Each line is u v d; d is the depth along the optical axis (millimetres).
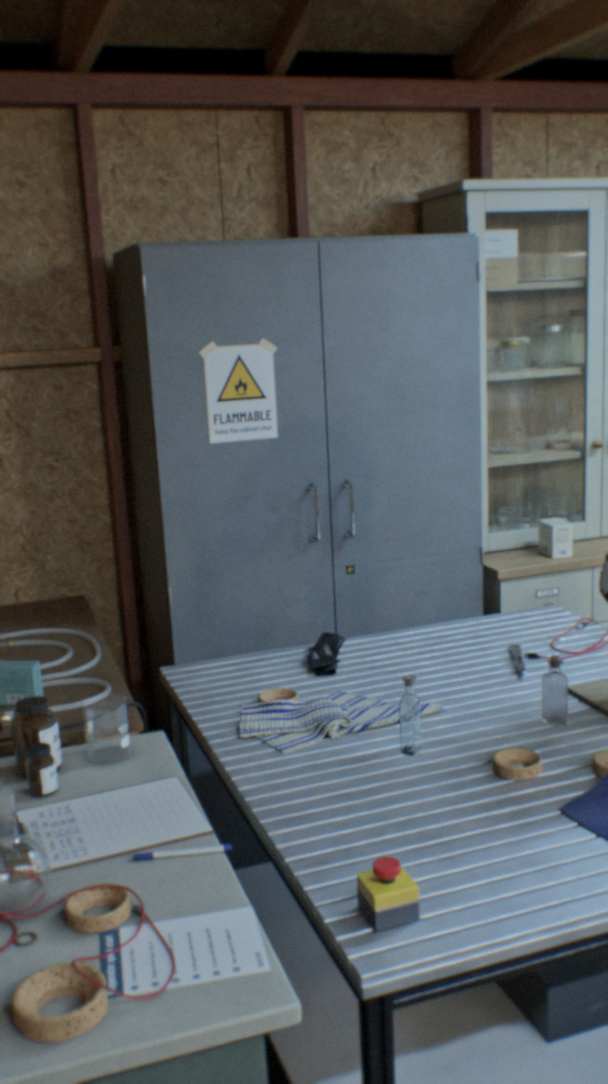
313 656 2504
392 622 2929
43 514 3098
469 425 2880
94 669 2420
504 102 3201
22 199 2903
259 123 3066
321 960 2330
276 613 2811
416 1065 1997
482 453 3087
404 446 2831
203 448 2654
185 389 2609
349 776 1913
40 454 3059
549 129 3361
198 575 2719
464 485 2913
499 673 2395
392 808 1791
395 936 1425
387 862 1464
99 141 2936
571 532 3057
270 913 2520
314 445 2748
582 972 2051
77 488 3114
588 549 3147
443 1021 2115
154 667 3101
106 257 3006
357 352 2733
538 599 3029
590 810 1736
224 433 2663
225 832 2896
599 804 1757
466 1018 2120
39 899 1489
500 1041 2050
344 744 2052
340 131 3147
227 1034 1221
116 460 3045
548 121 3354
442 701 2246
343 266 2674
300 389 2704
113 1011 1247
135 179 2987
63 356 2938
